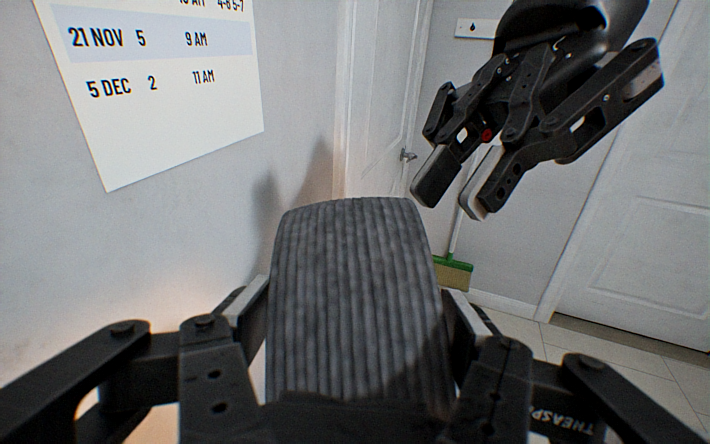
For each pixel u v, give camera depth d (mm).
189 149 317
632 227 1568
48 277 226
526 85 170
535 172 1520
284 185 516
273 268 123
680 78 1275
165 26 266
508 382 63
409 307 111
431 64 1473
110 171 249
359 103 777
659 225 1524
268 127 439
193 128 316
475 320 101
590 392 71
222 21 322
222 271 412
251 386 57
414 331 108
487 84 196
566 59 169
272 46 409
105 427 74
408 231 132
